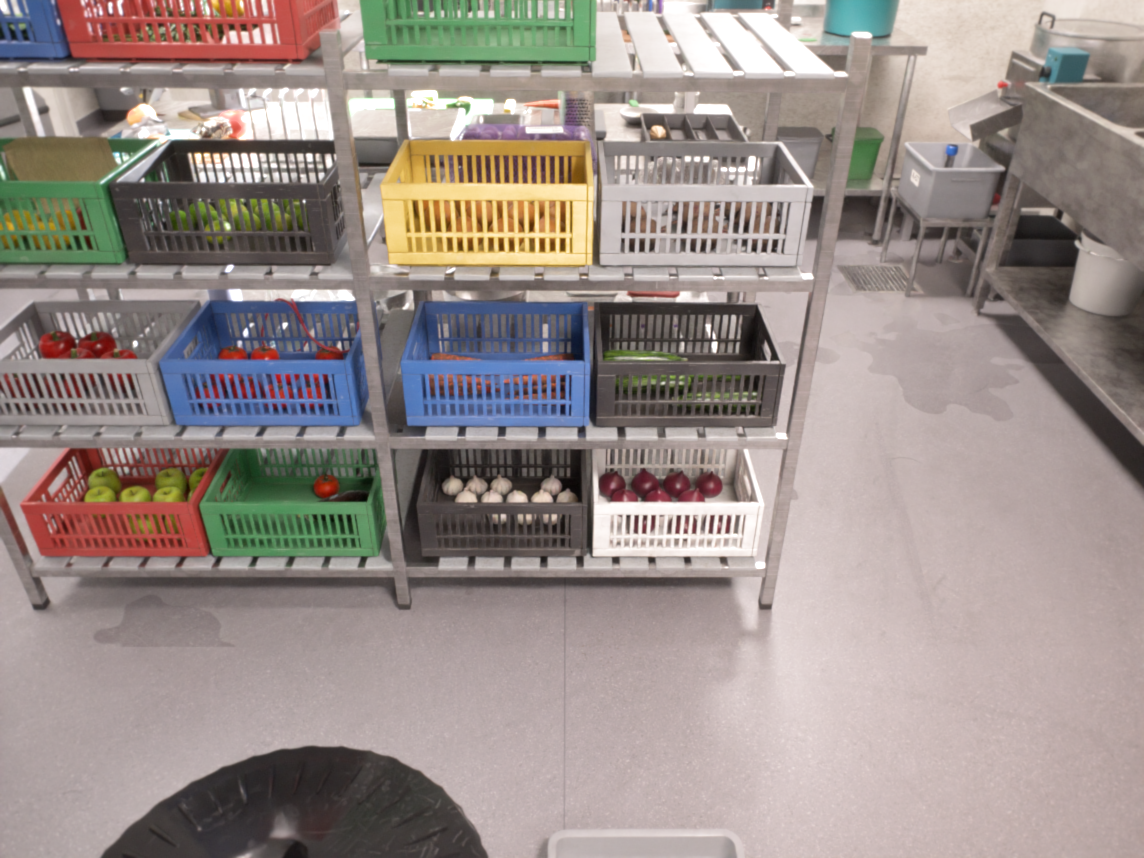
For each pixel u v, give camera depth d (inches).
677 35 72.03
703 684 80.57
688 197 66.72
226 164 91.41
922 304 147.19
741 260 69.50
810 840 68.08
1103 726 77.11
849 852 67.30
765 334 80.37
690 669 82.01
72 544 86.59
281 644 84.12
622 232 74.67
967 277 156.49
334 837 41.32
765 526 99.20
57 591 89.74
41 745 74.58
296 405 76.52
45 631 85.23
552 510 82.82
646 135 95.30
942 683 80.90
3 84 60.99
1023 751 74.92
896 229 175.58
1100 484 106.25
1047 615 88.14
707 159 82.64
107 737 75.29
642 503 82.78
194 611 87.59
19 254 68.68
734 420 77.59
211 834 41.71
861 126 182.23
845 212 183.37
